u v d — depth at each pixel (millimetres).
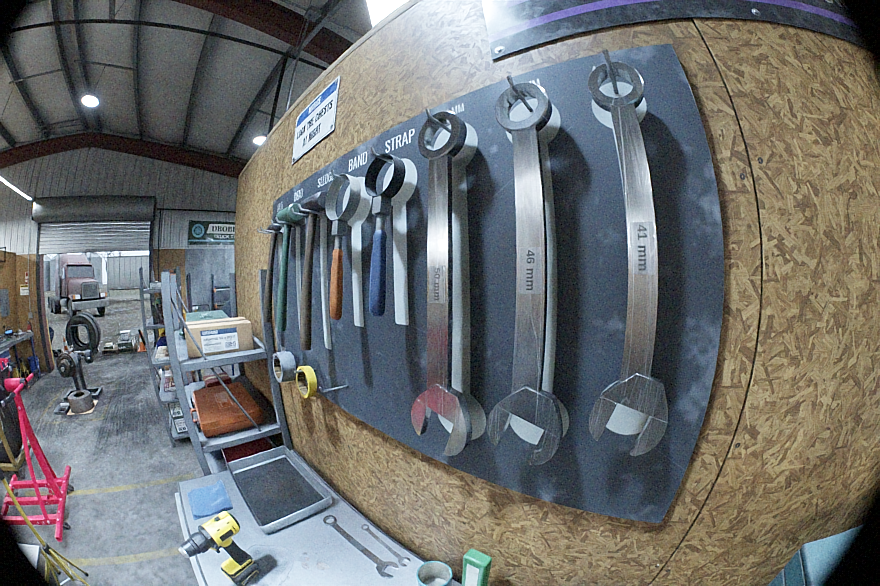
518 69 345
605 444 274
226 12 1340
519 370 301
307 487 771
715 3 115
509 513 378
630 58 224
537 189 286
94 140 2337
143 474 1176
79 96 1316
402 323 495
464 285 408
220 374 1364
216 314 1241
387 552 528
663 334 238
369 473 645
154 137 3590
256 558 404
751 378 170
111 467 992
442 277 371
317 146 742
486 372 388
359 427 650
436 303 378
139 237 3638
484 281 386
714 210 194
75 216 2186
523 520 360
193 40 1808
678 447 211
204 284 4940
